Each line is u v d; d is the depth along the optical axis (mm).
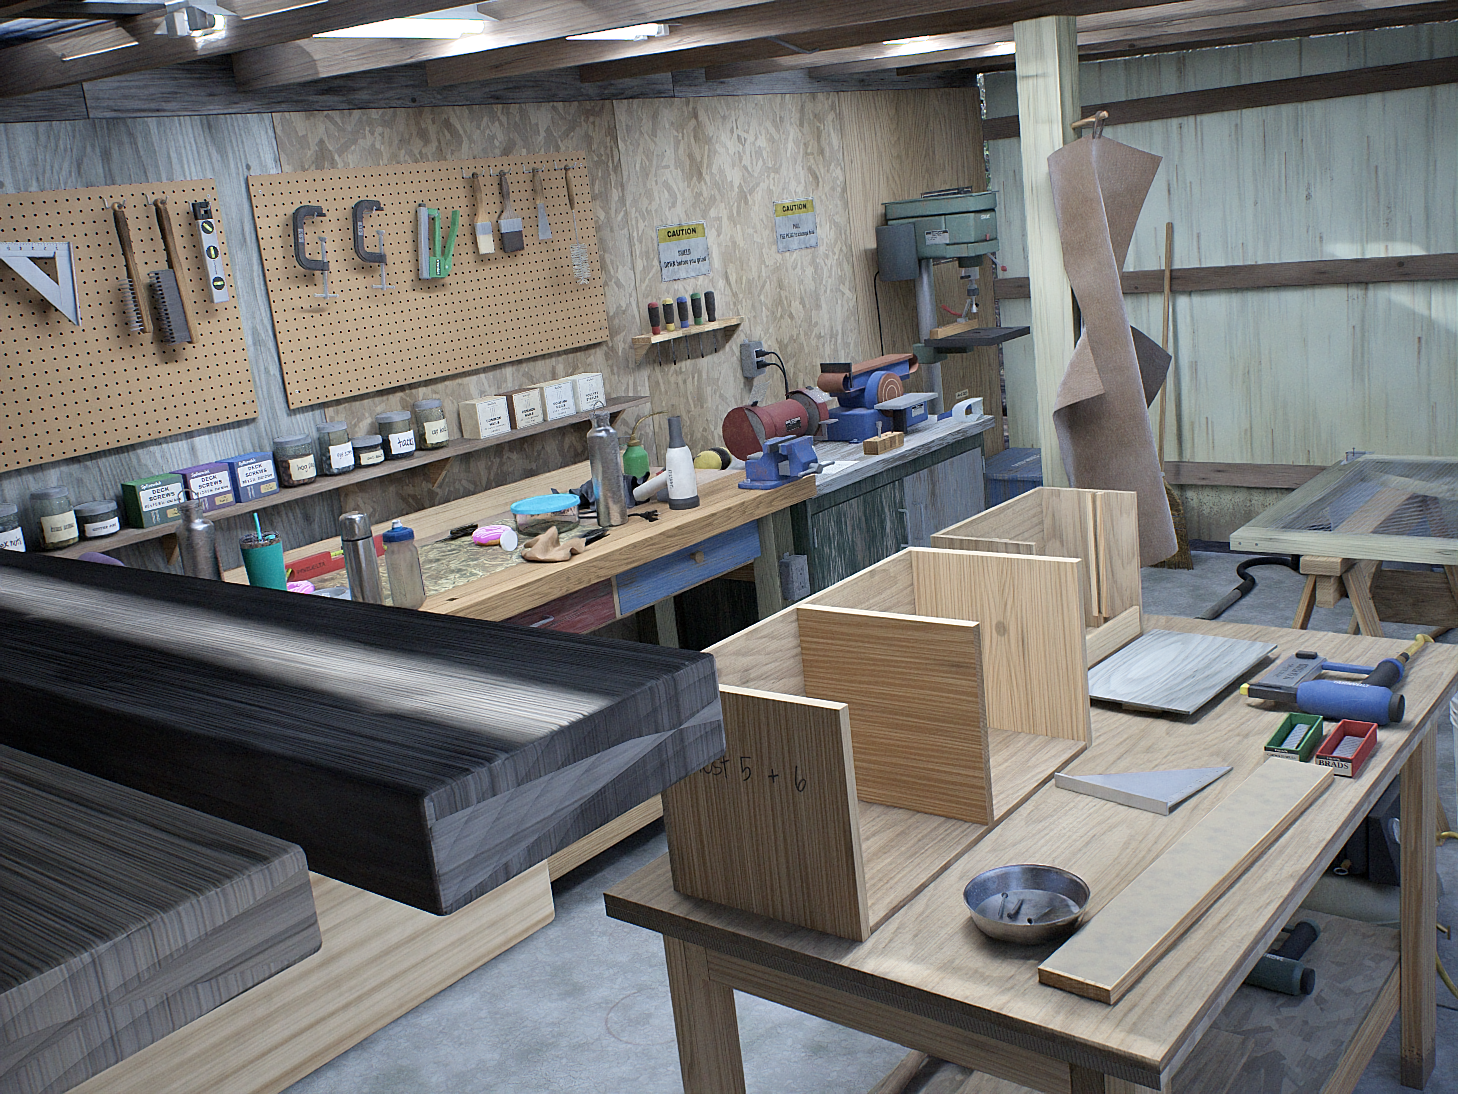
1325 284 5471
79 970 168
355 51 3161
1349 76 5202
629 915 1909
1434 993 2577
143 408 3275
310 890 193
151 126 3272
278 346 3540
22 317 3052
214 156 3398
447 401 3985
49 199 3081
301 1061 288
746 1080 2815
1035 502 2721
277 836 223
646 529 3671
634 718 227
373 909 300
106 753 253
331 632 281
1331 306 5477
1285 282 5525
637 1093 2813
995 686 2286
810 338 5282
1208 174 5643
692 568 3885
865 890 1727
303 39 3262
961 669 1930
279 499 3436
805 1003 1813
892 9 2979
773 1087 2783
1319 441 5632
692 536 3724
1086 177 2719
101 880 187
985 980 1619
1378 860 2905
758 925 1798
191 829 201
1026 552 2358
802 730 1703
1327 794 1971
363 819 206
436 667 251
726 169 4855
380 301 3765
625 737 226
